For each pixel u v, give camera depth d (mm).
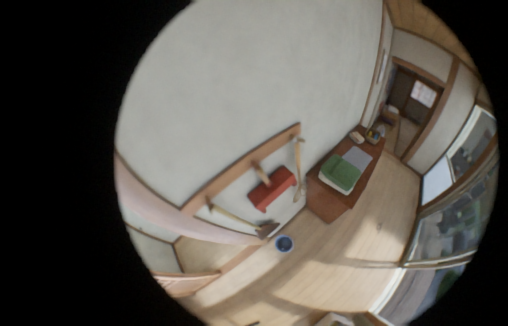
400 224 1205
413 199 1445
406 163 1930
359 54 511
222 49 128
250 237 695
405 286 486
